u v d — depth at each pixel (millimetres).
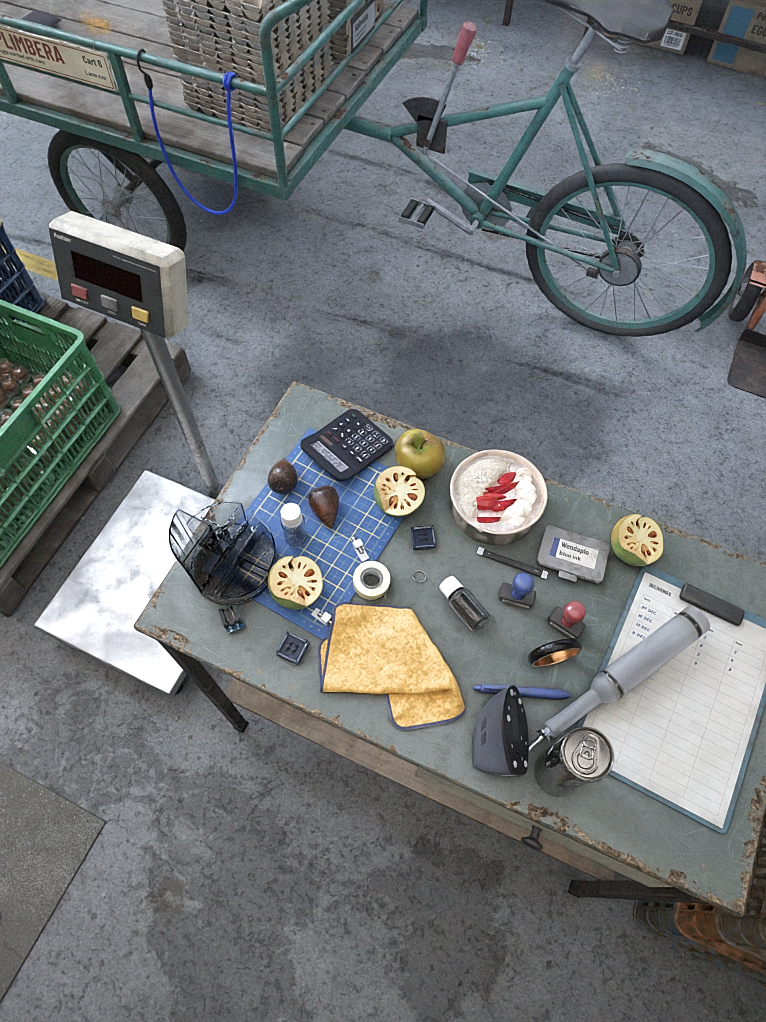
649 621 1040
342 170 2708
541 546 1084
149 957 1490
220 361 2257
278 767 1679
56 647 1810
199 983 1469
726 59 3057
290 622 1037
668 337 2328
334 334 2316
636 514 1062
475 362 2267
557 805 923
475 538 1098
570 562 1072
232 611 1022
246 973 1479
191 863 1578
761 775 942
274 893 1552
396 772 1462
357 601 1054
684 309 2118
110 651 1703
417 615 1045
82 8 2159
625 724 970
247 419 2152
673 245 2536
